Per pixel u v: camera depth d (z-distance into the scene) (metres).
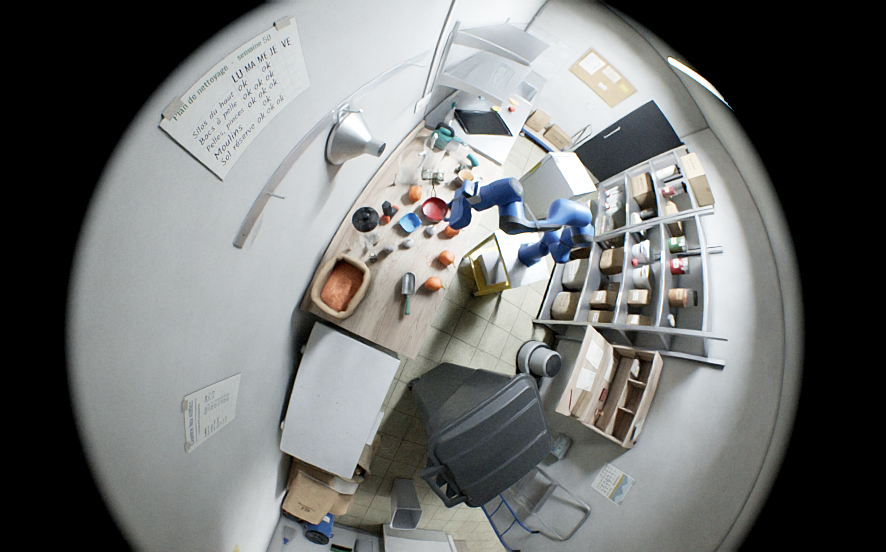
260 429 0.823
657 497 0.571
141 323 0.112
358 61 0.210
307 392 1.025
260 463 0.872
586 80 0.770
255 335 0.592
